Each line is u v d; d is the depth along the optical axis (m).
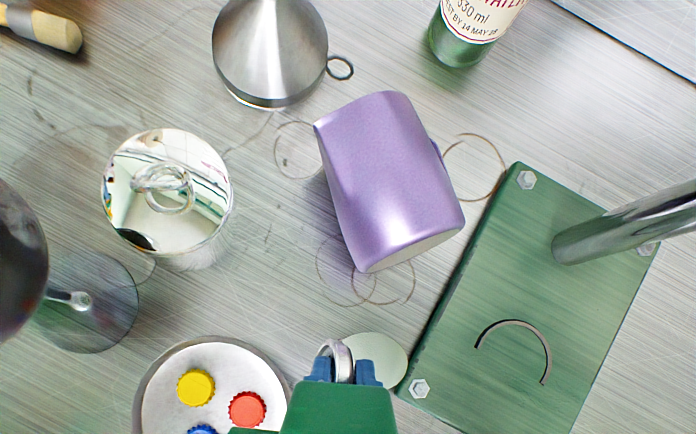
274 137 0.316
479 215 0.322
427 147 0.243
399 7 0.326
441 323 0.304
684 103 0.335
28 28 0.292
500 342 0.306
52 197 0.305
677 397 0.324
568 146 0.328
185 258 0.257
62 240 0.304
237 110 0.315
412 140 0.239
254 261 0.311
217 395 0.302
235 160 0.313
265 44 0.280
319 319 0.311
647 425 0.321
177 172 0.235
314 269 0.313
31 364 0.299
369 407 0.105
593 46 0.333
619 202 0.328
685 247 0.330
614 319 0.311
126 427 0.300
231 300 0.309
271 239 0.312
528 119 0.327
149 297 0.305
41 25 0.290
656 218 0.227
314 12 0.300
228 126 0.314
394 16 0.325
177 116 0.313
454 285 0.306
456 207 0.241
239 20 0.280
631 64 0.334
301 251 0.313
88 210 0.306
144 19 0.314
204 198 0.243
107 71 0.311
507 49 0.329
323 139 0.255
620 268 0.313
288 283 0.311
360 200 0.247
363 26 0.324
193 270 0.293
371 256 0.253
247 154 0.314
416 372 0.301
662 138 0.333
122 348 0.303
